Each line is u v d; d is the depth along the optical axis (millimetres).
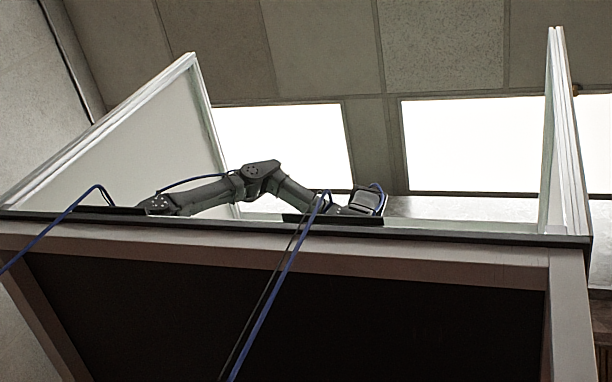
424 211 2828
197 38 3129
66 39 3290
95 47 3368
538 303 905
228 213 2284
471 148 3000
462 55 2748
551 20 2539
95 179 1555
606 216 2551
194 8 3030
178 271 1129
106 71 3446
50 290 1308
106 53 3369
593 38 2530
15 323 3005
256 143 3403
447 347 1025
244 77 3183
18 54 2981
